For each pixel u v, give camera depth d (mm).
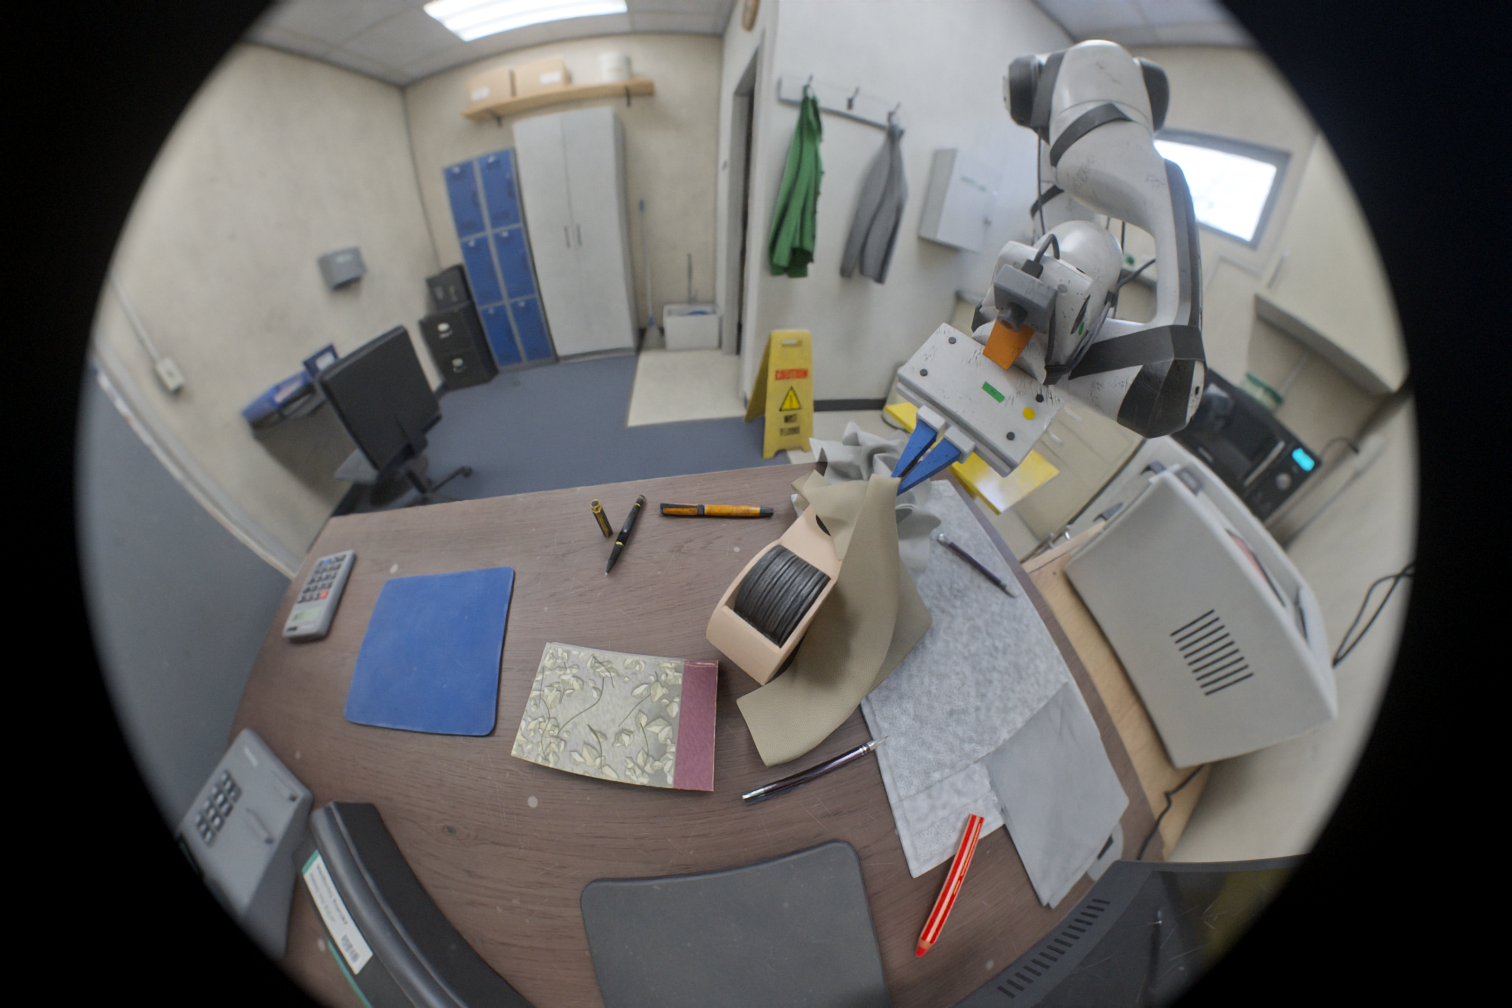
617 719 201
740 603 198
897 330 1623
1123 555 258
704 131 1646
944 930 82
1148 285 696
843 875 125
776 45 563
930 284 1429
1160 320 111
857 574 204
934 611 299
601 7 631
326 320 813
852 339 1625
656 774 172
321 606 191
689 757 185
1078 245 134
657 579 321
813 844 151
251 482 458
